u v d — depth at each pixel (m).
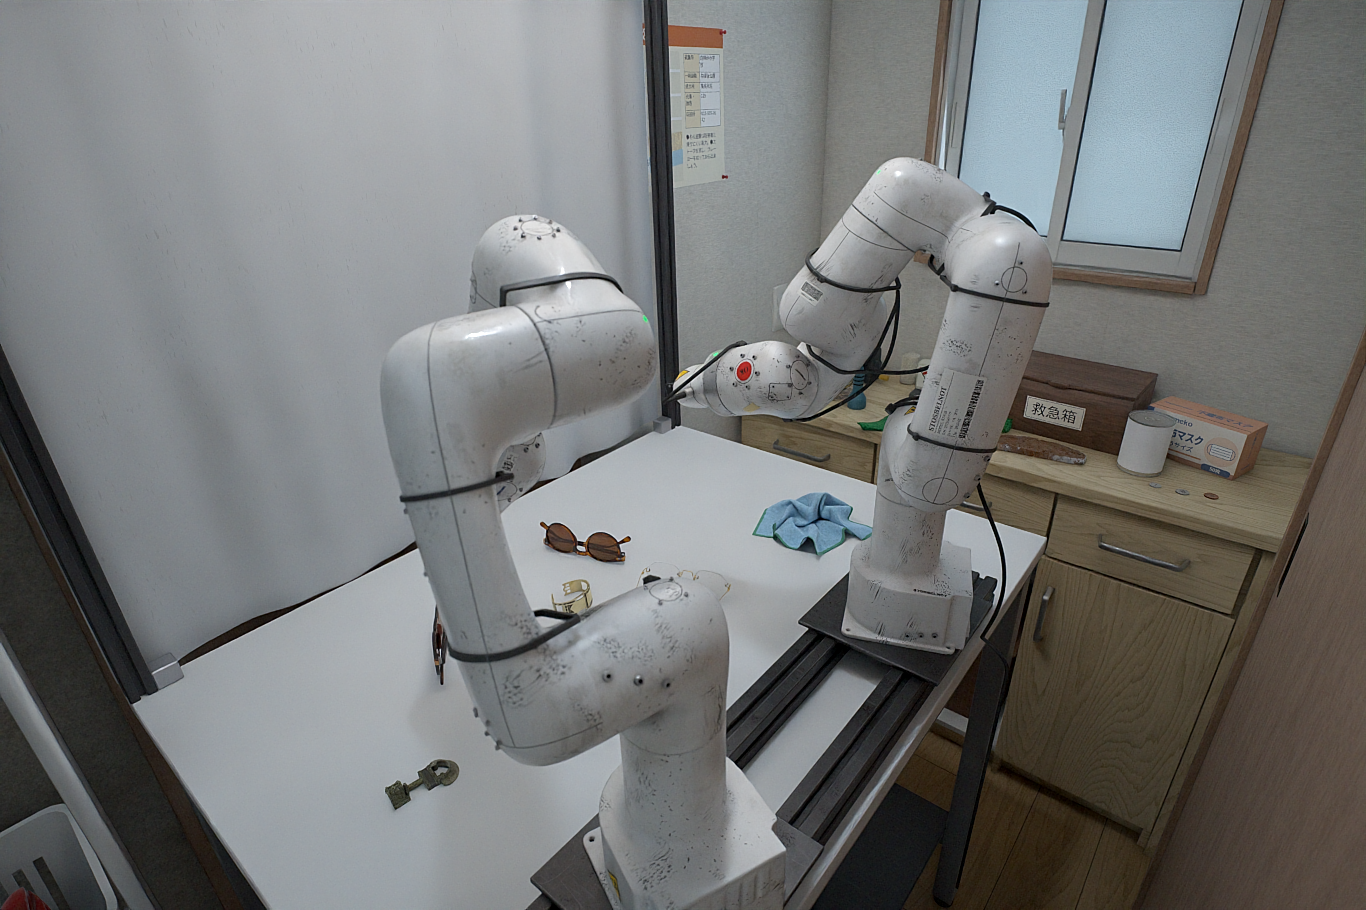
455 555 0.389
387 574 1.079
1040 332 1.716
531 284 0.439
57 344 0.739
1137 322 1.577
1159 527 1.323
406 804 0.716
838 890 1.302
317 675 0.886
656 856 0.530
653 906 0.503
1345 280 1.327
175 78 0.757
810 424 1.736
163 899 1.119
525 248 0.466
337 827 0.693
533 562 1.097
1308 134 1.289
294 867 0.656
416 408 0.382
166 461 0.856
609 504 1.252
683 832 0.528
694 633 0.464
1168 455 1.462
